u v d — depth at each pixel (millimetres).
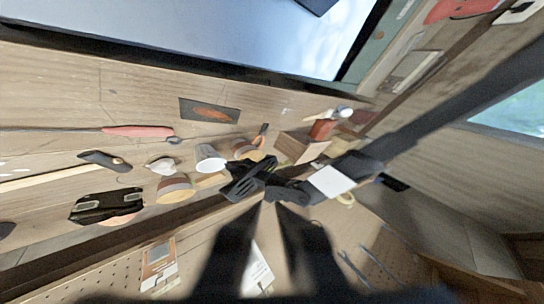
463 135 671
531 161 557
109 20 154
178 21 181
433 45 645
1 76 136
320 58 359
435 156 776
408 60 631
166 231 411
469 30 560
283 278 347
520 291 322
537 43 73
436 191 828
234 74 880
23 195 234
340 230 500
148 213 447
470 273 380
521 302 313
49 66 146
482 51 555
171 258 321
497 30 517
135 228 402
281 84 1153
